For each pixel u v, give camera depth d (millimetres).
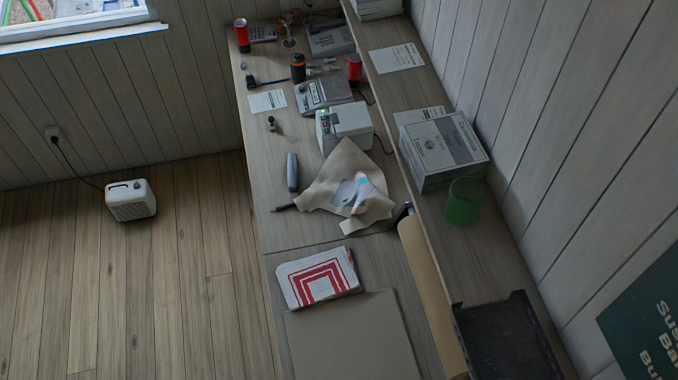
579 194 993
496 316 1190
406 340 1652
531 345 1152
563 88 981
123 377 2502
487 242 1298
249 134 2137
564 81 973
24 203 3065
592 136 921
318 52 2348
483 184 1393
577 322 1085
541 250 1180
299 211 1929
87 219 2994
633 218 855
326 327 1681
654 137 776
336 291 1725
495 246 1292
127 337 2609
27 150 2908
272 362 2524
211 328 2624
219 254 2851
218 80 2789
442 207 1357
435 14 1552
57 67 2521
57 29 2397
